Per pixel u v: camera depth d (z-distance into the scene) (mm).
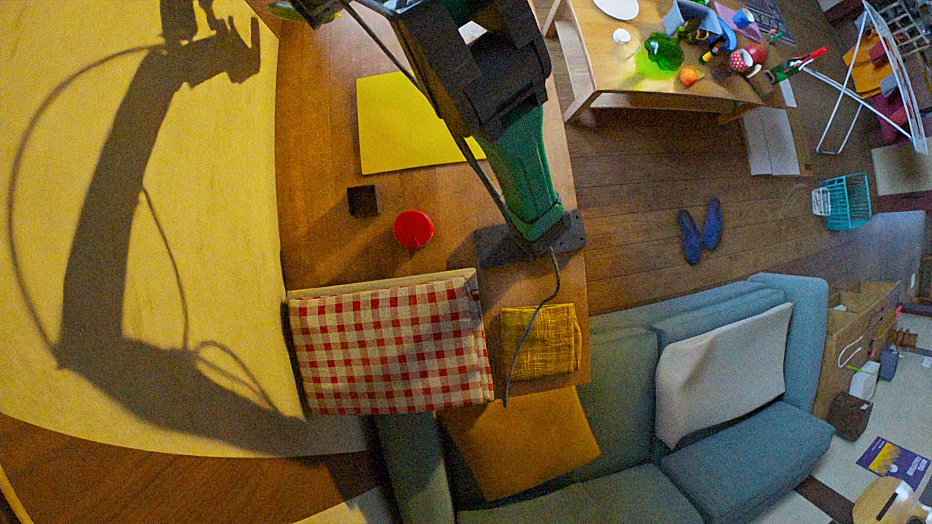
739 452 762
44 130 117
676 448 957
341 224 581
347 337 540
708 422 911
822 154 1401
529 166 311
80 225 169
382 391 538
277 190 581
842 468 508
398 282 547
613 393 954
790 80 1401
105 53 171
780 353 915
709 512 587
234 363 385
